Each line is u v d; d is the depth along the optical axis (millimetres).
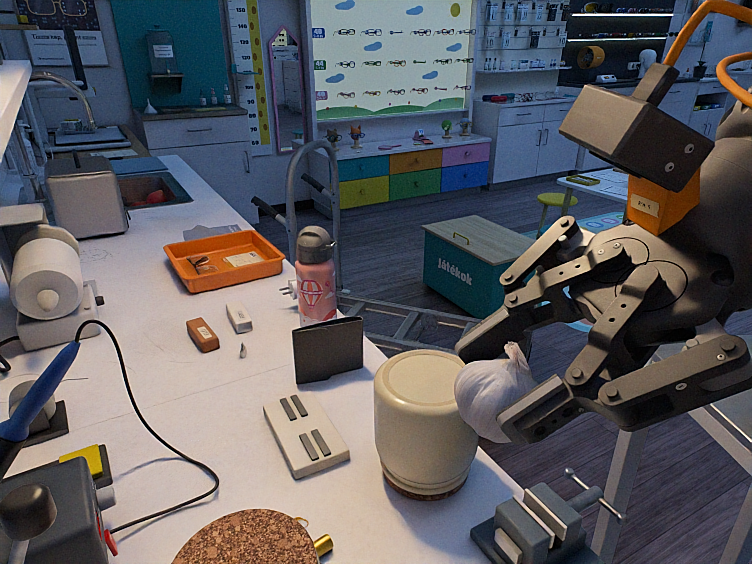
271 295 1021
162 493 584
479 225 2949
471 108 4774
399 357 593
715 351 212
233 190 3668
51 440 661
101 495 530
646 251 266
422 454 531
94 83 3387
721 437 781
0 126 429
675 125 200
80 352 840
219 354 833
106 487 539
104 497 530
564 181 3270
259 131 4001
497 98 4690
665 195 227
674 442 1925
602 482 1752
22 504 299
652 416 230
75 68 2557
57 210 1229
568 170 5316
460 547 522
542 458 1847
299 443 630
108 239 1297
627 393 222
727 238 227
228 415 701
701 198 235
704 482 1757
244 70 3783
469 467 594
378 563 507
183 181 1804
